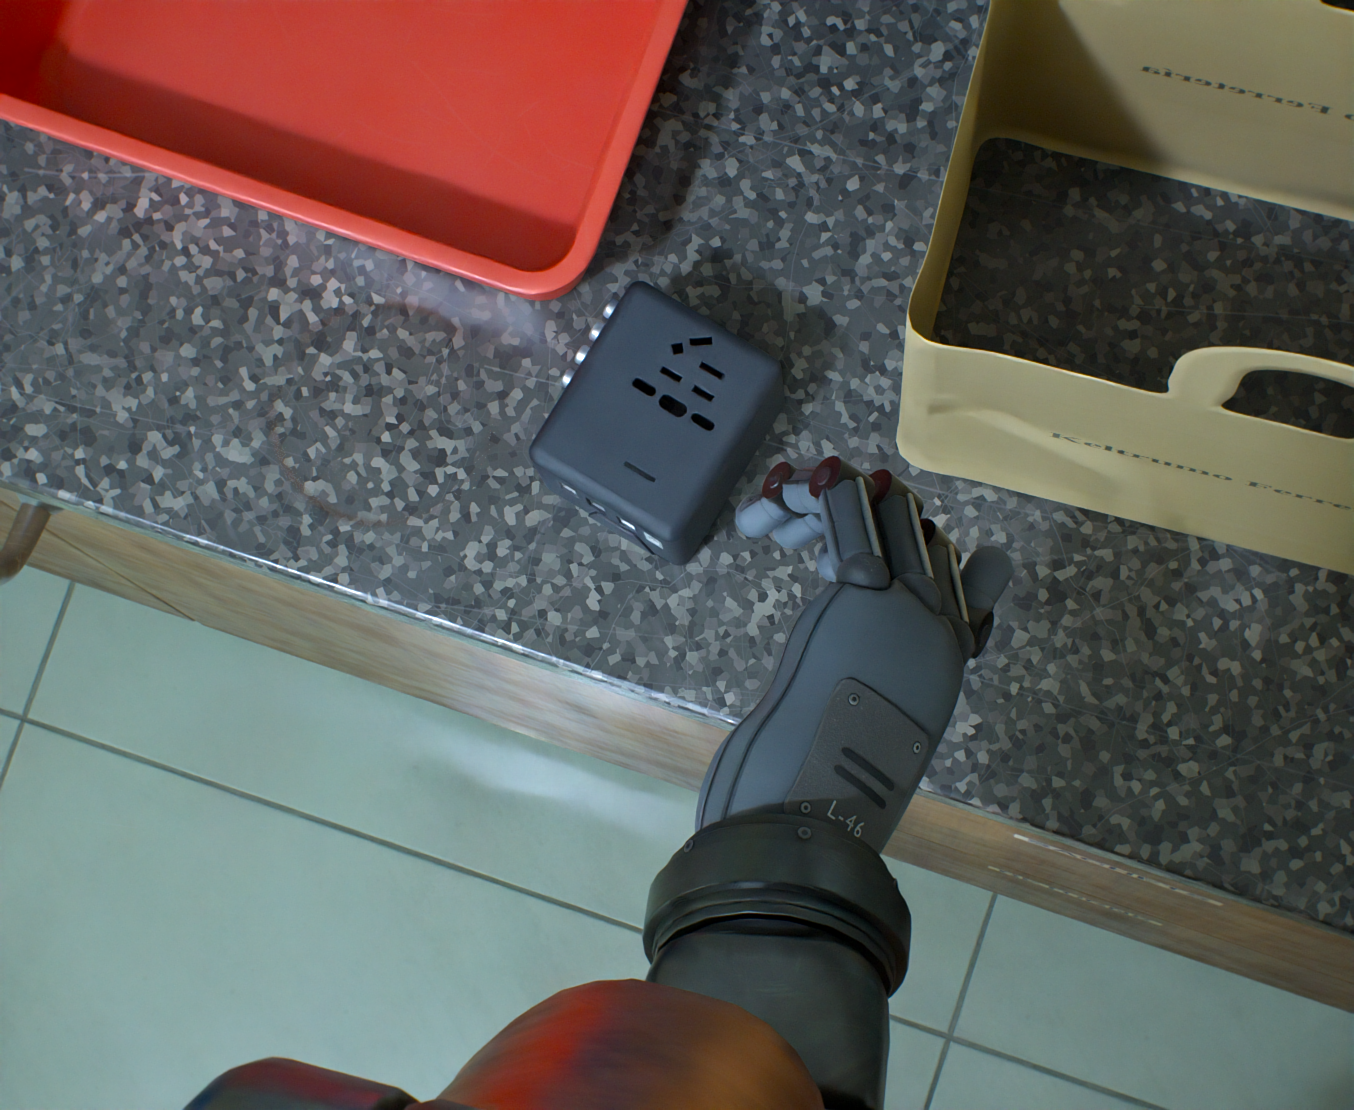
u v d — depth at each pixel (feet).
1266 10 2.622
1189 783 3.060
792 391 3.146
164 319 3.198
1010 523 3.111
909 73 3.191
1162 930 4.988
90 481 3.176
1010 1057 5.806
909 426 2.940
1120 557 3.099
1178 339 3.130
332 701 5.986
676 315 2.994
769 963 2.285
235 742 5.985
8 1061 5.915
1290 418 3.111
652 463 2.972
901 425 2.988
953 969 5.833
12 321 3.208
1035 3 2.767
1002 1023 5.812
